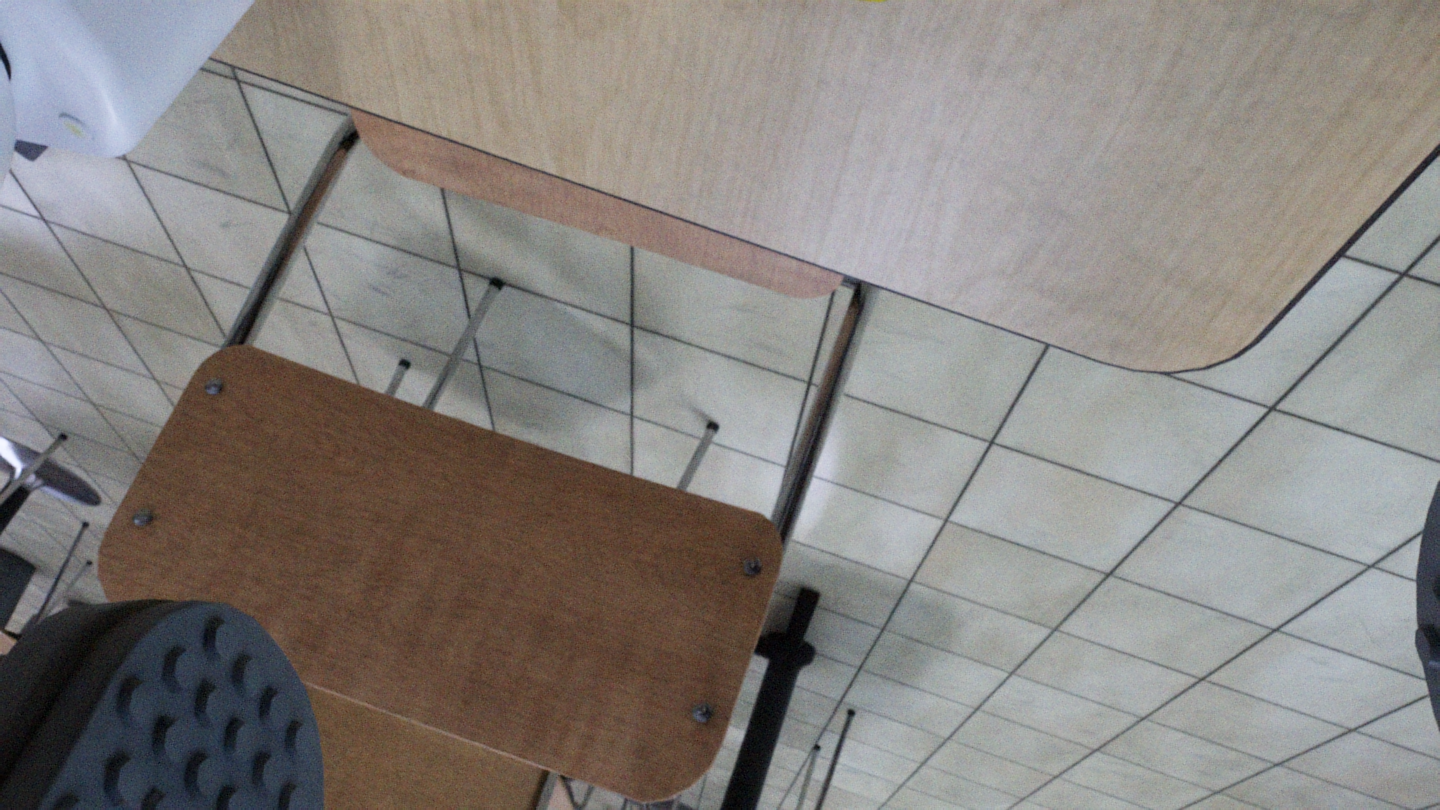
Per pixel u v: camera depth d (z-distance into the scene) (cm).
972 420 177.7
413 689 76.0
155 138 184.8
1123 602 211.8
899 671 278.1
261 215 194.3
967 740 304.7
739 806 251.3
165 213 204.4
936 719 298.6
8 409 330.1
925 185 32.6
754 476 216.8
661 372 195.6
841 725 328.8
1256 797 272.5
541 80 34.0
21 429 342.5
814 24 29.1
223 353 82.6
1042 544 203.3
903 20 28.2
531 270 182.0
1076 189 30.9
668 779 72.9
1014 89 28.8
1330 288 131.9
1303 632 199.9
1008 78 28.6
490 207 171.2
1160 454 169.5
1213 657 218.8
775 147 33.3
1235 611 201.4
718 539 79.0
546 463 81.8
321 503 80.1
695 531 79.4
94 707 7.1
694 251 88.2
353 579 78.5
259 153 178.8
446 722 75.2
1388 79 25.4
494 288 186.4
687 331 182.4
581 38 32.1
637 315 183.1
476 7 32.4
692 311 177.2
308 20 35.1
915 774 346.1
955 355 165.2
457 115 36.6
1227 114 27.5
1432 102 25.5
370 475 81.0
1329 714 223.4
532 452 82.1
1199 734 251.9
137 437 314.1
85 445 335.4
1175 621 211.6
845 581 243.8
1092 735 272.8
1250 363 146.8
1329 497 165.1
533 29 32.4
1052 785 313.5
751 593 77.2
